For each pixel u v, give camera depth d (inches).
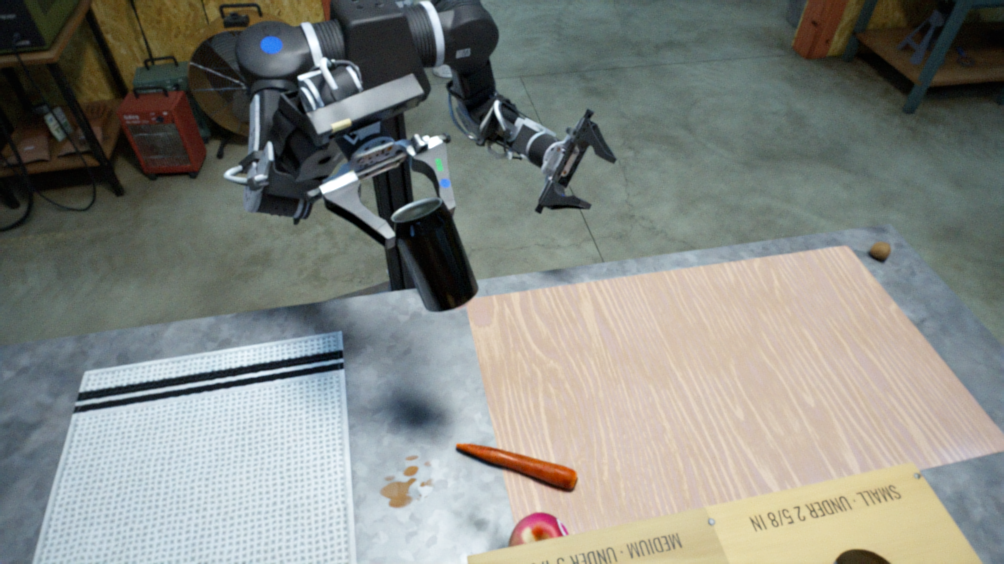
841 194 104.36
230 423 34.24
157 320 83.33
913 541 22.36
